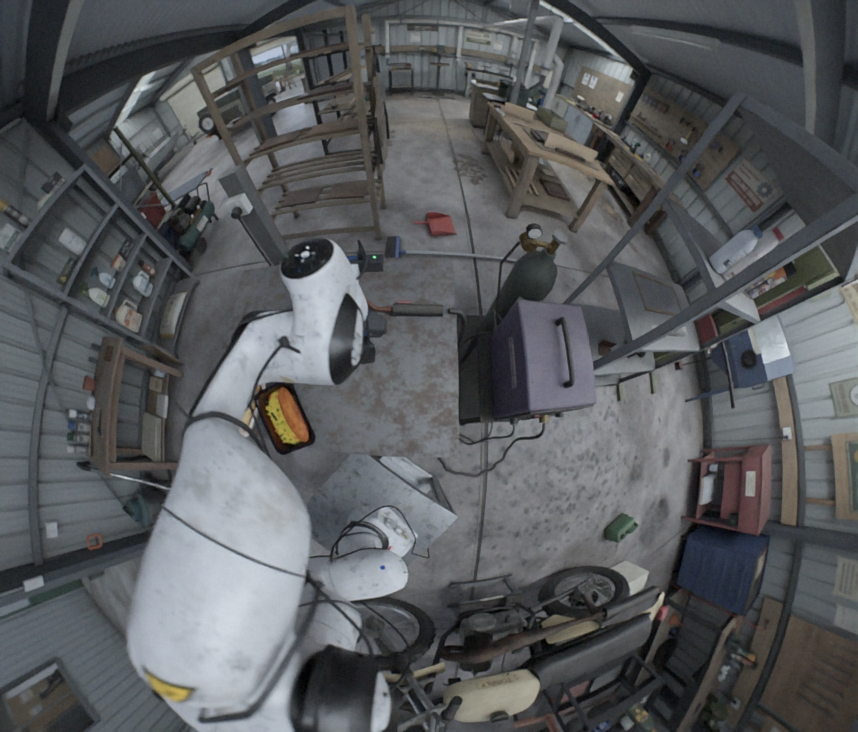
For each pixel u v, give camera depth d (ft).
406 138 8.430
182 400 4.684
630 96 3.859
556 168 8.131
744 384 1.938
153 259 4.243
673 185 0.960
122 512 1.988
